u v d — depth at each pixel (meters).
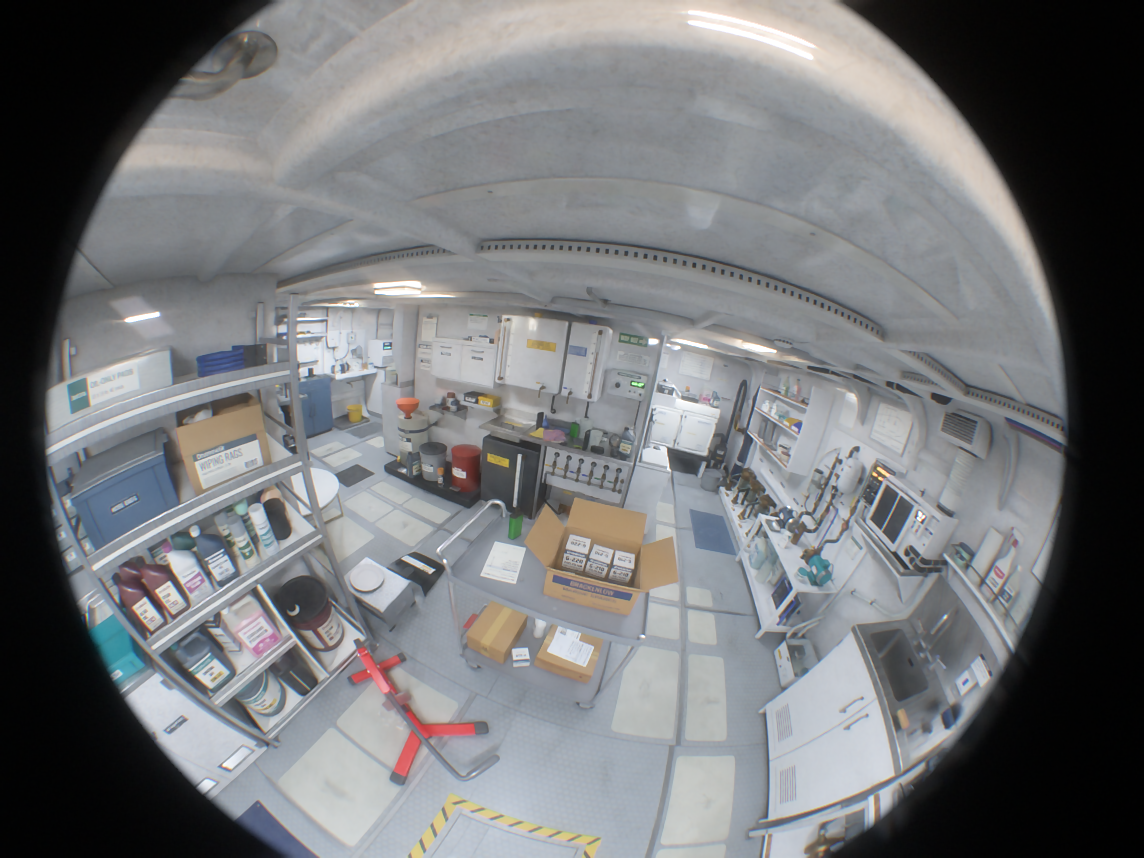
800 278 0.375
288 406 2.475
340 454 3.124
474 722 0.874
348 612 1.297
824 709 0.455
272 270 0.668
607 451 2.365
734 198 0.228
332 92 0.074
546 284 1.182
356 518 2.162
